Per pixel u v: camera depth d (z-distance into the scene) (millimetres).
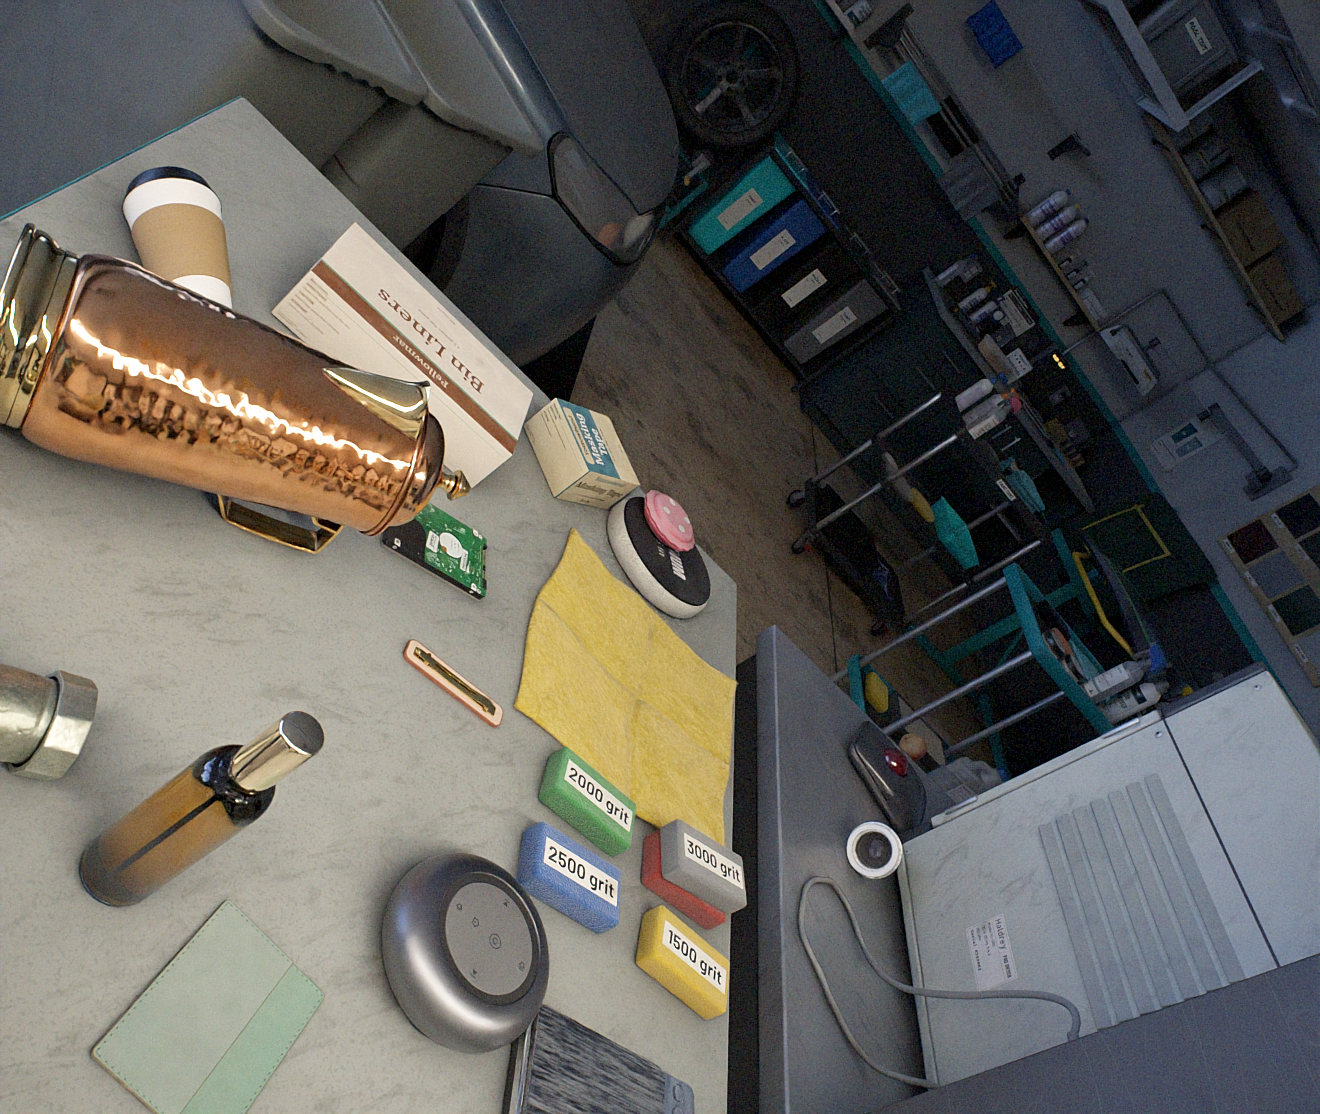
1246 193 5172
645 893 821
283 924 561
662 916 787
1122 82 5022
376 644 733
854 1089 868
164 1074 471
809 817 1067
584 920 737
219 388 567
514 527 958
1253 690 979
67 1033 452
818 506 4307
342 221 1008
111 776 529
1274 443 5118
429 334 909
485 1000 593
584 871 743
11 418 543
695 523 3590
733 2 4556
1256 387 5474
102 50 1258
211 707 598
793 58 4663
